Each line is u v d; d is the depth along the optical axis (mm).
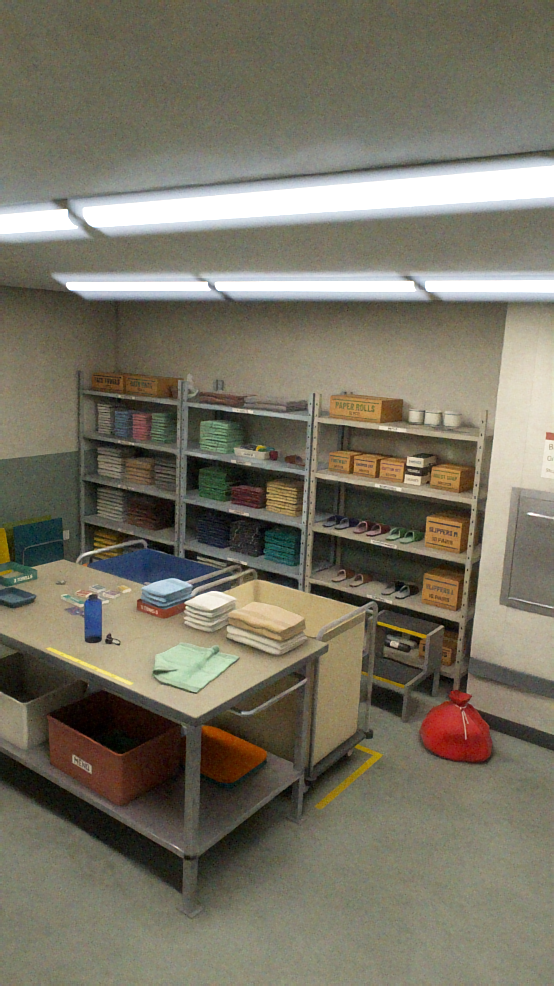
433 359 5001
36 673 3842
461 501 4547
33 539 6071
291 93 945
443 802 3595
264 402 5438
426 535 4812
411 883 3042
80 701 3403
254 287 3846
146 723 3394
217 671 2926
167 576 4615
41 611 3478
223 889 2958
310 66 849
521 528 4049
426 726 4065
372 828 3376
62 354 6284
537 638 4085
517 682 4170
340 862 3145
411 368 5103
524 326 3897
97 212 1745
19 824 3284
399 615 4754
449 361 4938
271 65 852
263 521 5922
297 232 2156
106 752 3033
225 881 3002
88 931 2718
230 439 5781
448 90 906
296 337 5612
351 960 2648
